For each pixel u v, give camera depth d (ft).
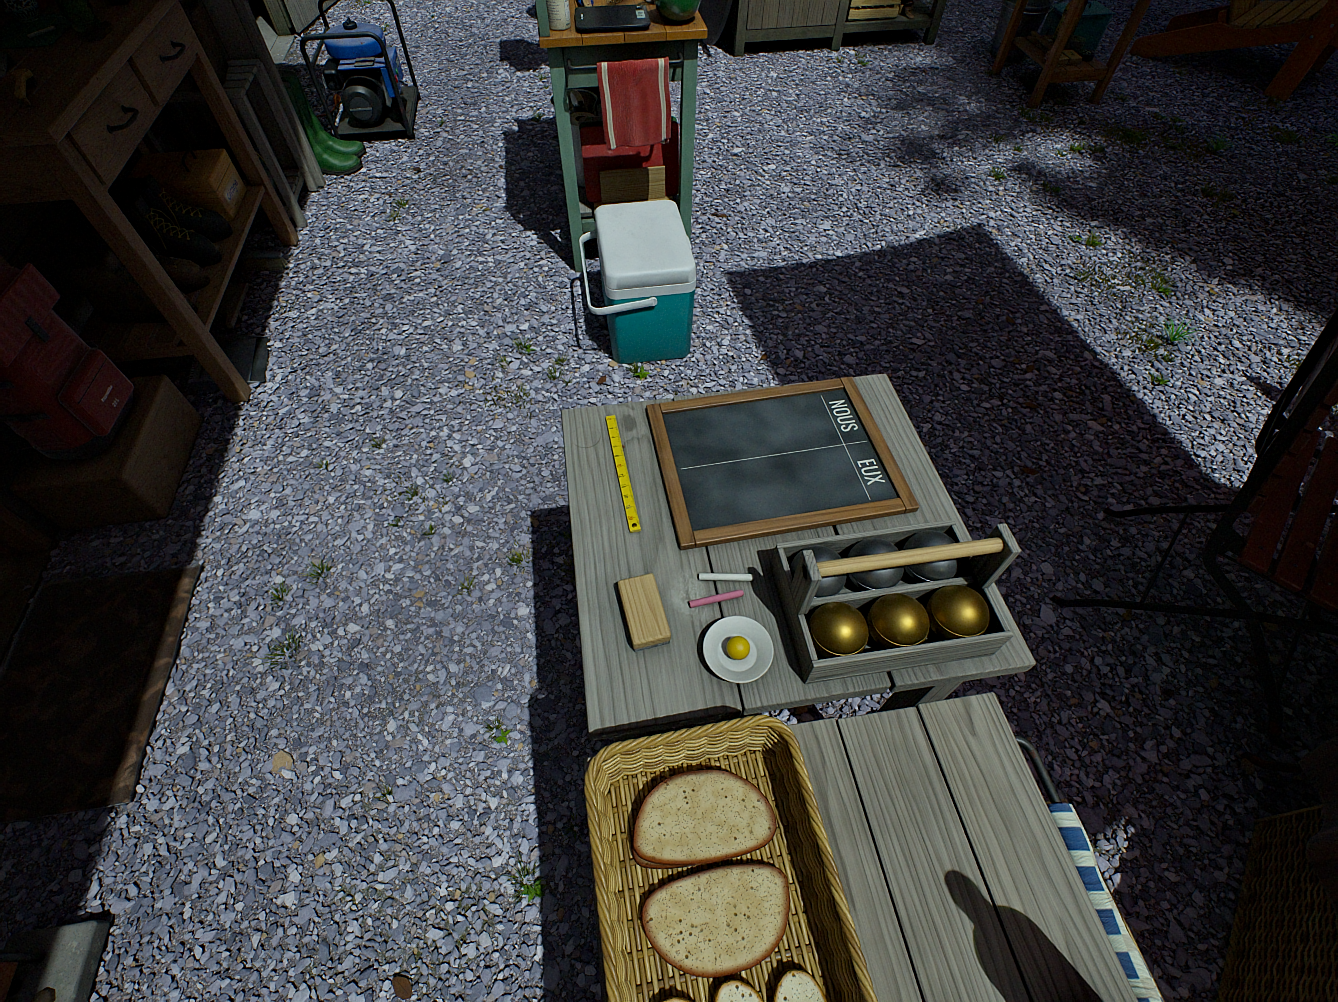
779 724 2.163
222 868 4.353
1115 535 5.904
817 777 2.325
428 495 6.157
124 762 4.658
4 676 5.036
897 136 10.489
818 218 9.061
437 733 4.881
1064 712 4.935
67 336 5.256
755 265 8.375
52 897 4.237
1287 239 8.684
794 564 2.698
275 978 3.998
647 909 2.030
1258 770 4.708
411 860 4.361
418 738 4.830
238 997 3.918
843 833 2.218
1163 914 4.203
